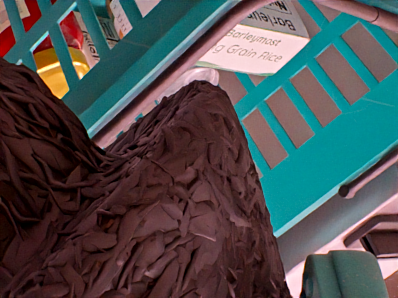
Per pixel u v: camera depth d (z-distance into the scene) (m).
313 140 0.881
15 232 0.166
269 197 0.907
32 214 0.167
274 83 0.901
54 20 0.690
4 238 0.167
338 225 0.918
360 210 0.906
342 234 0.916
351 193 0.870
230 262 0.163
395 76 0.839
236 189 0.168
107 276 0.146
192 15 0.583
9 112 0.168
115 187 0.154
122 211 0.148
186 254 0.154
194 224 0.156
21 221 0.165
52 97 0.176
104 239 0.146
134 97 0.612
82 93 0.654
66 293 0.144
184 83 0.860
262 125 0.979
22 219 0.165
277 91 0.971
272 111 0.973
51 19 0.693
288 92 0.893
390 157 0.847
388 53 0.842
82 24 0.907
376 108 0.849
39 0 0.707
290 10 0.768
